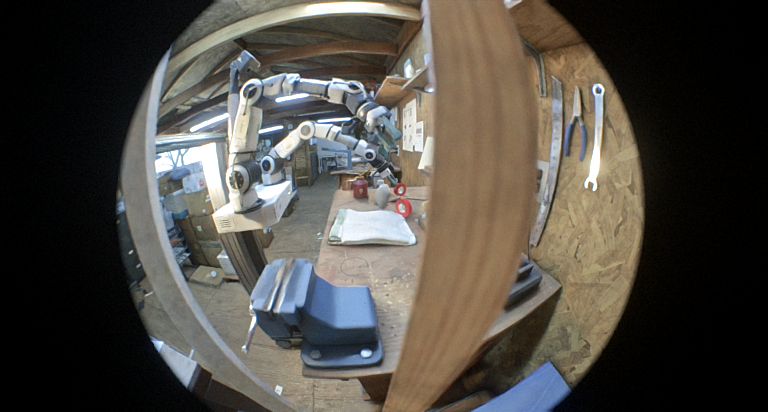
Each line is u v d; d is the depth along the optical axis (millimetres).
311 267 216
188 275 1100
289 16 506
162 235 52
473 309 51
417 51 897
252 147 414
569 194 237
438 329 59
